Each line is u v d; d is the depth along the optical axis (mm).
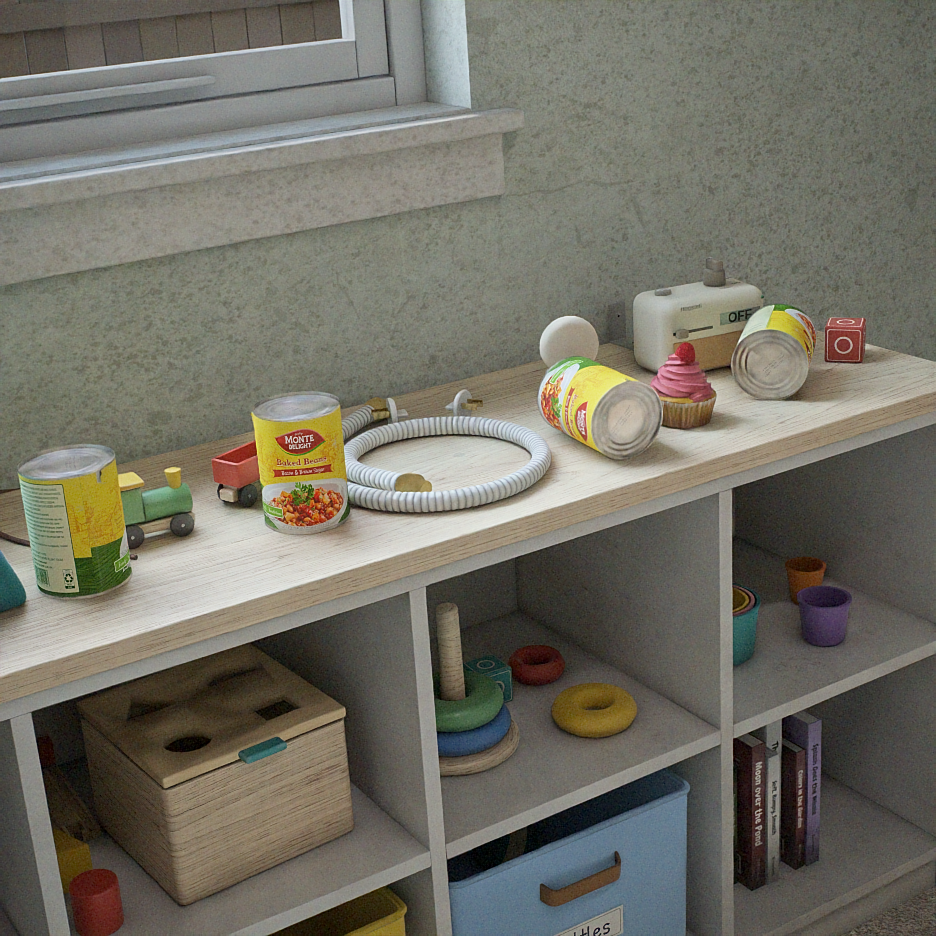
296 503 1314
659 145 1795
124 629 1171
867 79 1942
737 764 1701
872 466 1754
